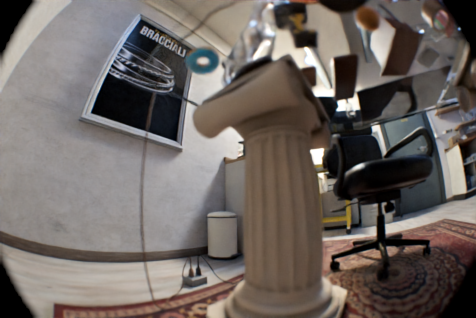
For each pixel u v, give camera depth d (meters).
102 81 0.923
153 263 0.953
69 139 0.729
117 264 0.773
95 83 0.862
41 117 0.558
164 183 1.250
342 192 0.770
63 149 0.689
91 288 0.394
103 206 0.849
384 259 0.470
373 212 1.807
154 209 1.135
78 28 0.705
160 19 1.432
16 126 0.390
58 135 0.665
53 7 0.356
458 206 0.773
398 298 0.259
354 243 0.936
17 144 0.401
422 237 0.659
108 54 0.972
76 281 0.385
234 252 1.251
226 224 1.280
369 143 1.082
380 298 0.317
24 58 0.349
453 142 1.130
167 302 0.462
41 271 0.276
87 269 0.549
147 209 1.093
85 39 0.783
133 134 1.093
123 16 1.057
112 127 0.964
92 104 0.860
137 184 1.076
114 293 0.434
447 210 0.911
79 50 0.756
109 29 0.955
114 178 0.951
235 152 2.013
